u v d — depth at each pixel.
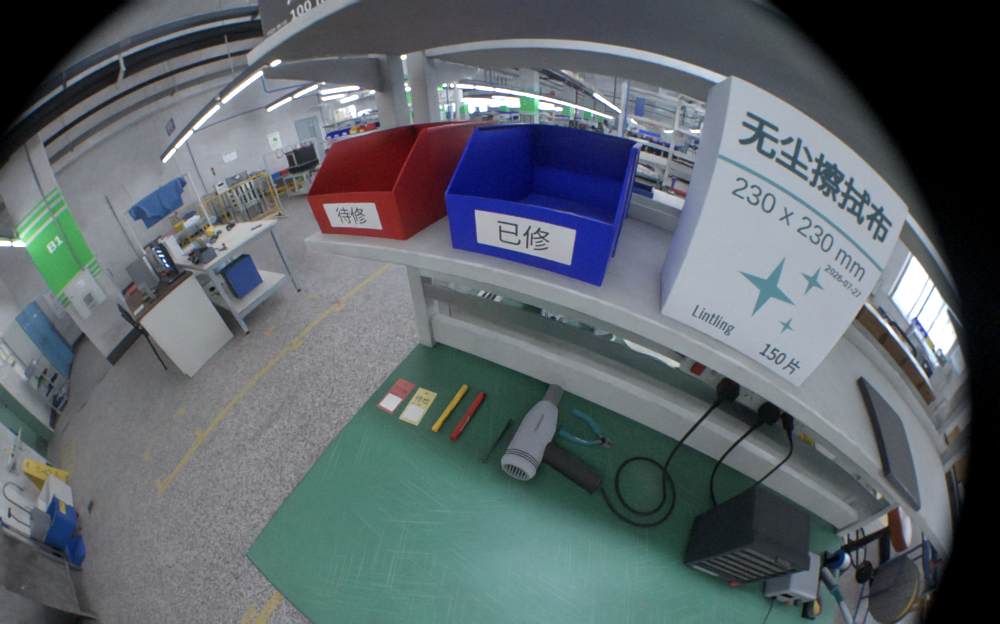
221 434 1.674
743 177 0.089
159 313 1.578
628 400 0.587
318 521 0.565
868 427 0.108
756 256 0.119
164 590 1.062
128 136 2.265
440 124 0.347
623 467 0.578
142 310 1.495
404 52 0.244
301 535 0.548
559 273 0.240
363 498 0.590
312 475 0.627
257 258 3.352
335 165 0.305
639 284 0.230
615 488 0.555
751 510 0.307
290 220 4.223
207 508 1.375
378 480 0.612
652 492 0.537
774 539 0.261
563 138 0.289
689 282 0.170
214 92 3.294
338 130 3.333
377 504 0.581
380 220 0.290
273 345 2.132
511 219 0.219
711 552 0.365
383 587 0.486
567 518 0.533
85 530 1.213
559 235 0.208
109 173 2.459
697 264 0.156
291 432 1.641
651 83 0.270
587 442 0.609
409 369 0.783
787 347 0.140
